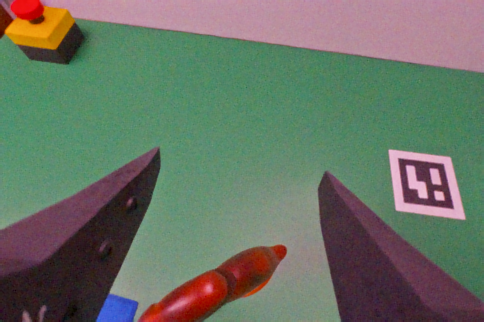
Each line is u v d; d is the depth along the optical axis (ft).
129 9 1.479
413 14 1.247
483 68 1.442
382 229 0.248
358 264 0.254
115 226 0.246
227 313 0.920
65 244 0.181
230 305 0.931
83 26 1.558
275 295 0.949
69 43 1.403
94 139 1.219
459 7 1.186
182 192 1.115
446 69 1.469
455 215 1.094
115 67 1.419
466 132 1.283
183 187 1.125
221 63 1.448
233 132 1.252
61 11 1.347
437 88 1.405
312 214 1.085
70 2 1.501
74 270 0.198
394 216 1.088
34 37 1.270
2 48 1.463
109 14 1.530
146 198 0.305
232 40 1.531
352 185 1.146
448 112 1.335
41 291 0.168
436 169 1.188
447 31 1.293
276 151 1.212
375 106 1.341
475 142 1.258
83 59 1.440
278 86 1.384
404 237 1.050
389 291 0.212
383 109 1.334
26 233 0.181
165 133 1.242
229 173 1.158
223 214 1.077
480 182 1.165
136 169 0.275
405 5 1.217
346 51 1.492
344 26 1.359
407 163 1.198
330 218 0.310
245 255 0.627
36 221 0.192
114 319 0.899
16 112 1.276
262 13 1.371
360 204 0.282
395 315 0.205
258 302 0.938
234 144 1.224
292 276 0.978
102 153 1.188
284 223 1.066
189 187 1.125
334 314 0.925
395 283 0.206
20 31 1.275
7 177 1.126
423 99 1.369
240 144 1.224
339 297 0.283
